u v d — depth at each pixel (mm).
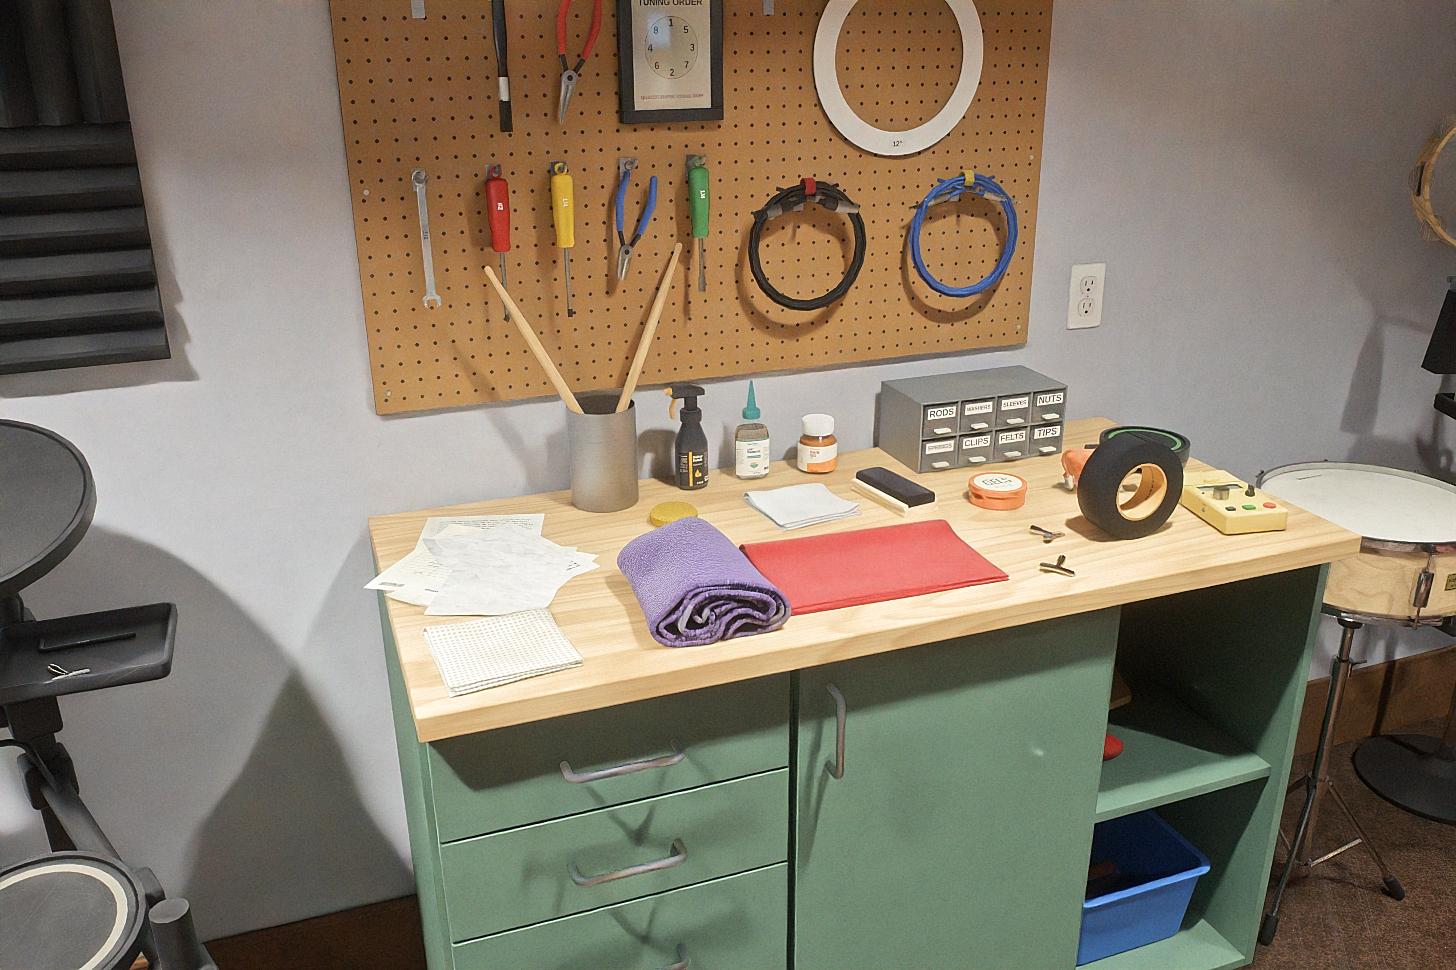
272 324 1631
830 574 1540
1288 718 1803
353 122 1570
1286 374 2305
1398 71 2156
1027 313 2036
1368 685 2696
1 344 1498
